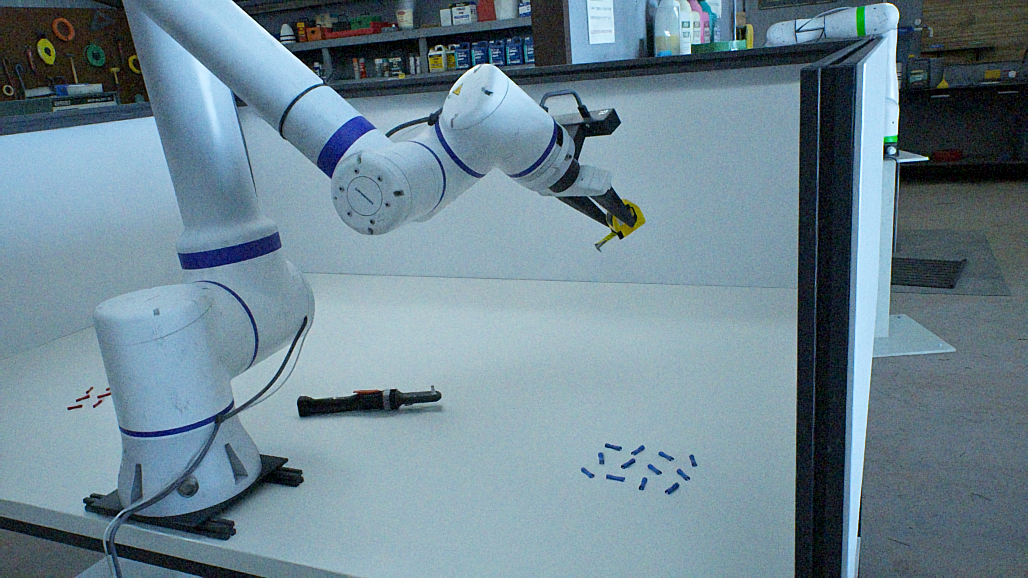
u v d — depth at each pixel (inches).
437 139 42.57
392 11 382.44
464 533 42.16
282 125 39.81
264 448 54.03
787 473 45.04
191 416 44.42
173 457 44.41
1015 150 297.99
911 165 291.08
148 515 44.63
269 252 50.45
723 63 72.78
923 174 312.38
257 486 49.05
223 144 48.63
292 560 41.19
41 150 80.82
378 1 383.87
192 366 44.03
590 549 39.82
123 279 90.07
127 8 46.62
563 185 45.64
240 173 49.63
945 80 300.51
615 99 79.30
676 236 80.75
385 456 51.35
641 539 40.25
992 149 300.82
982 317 160.77
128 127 89.88
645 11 140.19
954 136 304.54
